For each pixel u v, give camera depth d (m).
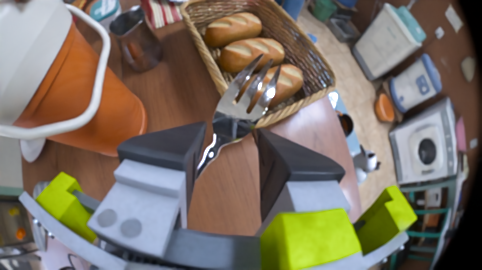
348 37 1.257
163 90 0.301
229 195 0.238
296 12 0.566
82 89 0.116
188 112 0.286
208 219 0.225
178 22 0.366
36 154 0.245
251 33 0.307
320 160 0.052
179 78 0.309
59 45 0.077
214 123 0.097
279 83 0.237
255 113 0.090
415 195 0.513
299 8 0.544
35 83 0.066
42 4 0.051
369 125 1.022
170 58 0.326
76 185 0.053
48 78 0.076
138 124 0.242
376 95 1.122
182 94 0.297
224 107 0.094
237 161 0.256
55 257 0.165
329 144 0.257
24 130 0.064
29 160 0.237
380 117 1.001
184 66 0.318
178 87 0.303
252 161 0.255
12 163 0.536
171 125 0.278
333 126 0.268
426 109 0.560
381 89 1.032
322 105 0.284
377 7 0.894
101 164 0.256
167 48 0.337
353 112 1.071
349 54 1.297
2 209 0.366
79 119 0.102
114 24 0.239
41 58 0.064
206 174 0.250
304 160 0.053
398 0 0.531
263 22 0.332
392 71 1.040
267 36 0.338
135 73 0.317
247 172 0.249
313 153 0.060
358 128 1.021
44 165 0.249
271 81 0.095
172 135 0.071
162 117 0.284
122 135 0.206
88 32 0.383
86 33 0.383
